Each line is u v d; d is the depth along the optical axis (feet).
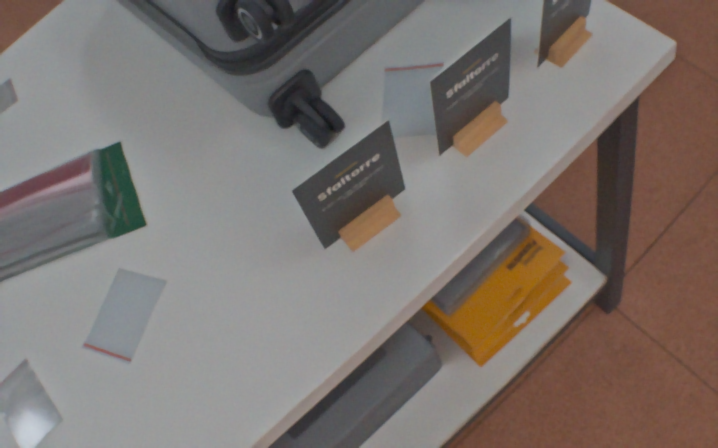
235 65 2.635
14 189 3.138
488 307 4.067
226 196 2.870
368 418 3.998
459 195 2.623
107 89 3.356
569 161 2.662
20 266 2.932
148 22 3.261
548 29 2.620
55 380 2.653
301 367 2.450
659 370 4.514
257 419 2.394
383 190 2.559
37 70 3.583
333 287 2.567
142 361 2.604
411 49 3.008
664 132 5.339
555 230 4.603
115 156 3.117
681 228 4.942
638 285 4.829
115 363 2.627
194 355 2.566
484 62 2.412
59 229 2.942
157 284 2.750
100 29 3.601
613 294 4.528
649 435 4.331
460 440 4.630
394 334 4.140
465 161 2.685
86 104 3.345
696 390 4.384
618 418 4.438
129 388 2.562
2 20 8.235
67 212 2.975
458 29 3.002
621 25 2.818
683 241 4.892
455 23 3.023
